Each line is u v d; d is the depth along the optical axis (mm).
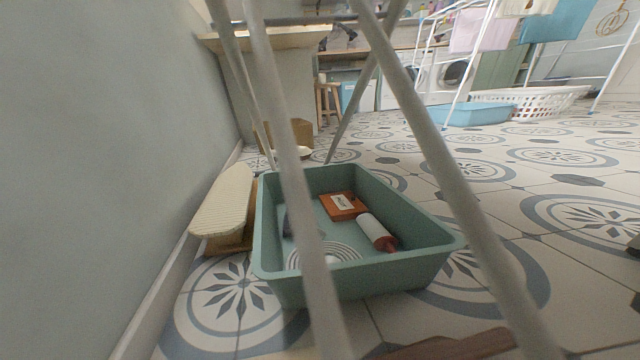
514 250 417
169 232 423
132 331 278
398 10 270
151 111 456
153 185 406
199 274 431
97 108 314
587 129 1166
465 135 1276
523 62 2866
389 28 294
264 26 259
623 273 352
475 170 788
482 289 347
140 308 306
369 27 261
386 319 316
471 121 1444
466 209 179
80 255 243
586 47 2336
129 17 453
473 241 174
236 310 351
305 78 1395
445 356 245
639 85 1778
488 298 332
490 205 569
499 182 685
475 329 293
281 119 204
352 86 2623
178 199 486
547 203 554
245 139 1577
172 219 444
